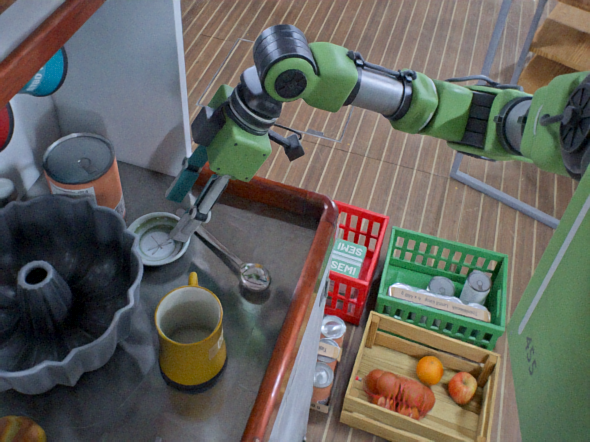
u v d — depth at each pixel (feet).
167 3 2.696
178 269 3.021
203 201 2.708
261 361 2.723
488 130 2.633
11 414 2.519
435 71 9.284
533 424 1.710
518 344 1.894
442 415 5.752
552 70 9.058
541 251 7.128
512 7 10.572
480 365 6.149
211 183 2.660
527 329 1.832
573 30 8.589
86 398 2.577
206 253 3.092
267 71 2.344
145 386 2.623
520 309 1.909
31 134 3.223
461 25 10.135
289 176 7.723
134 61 2.970
